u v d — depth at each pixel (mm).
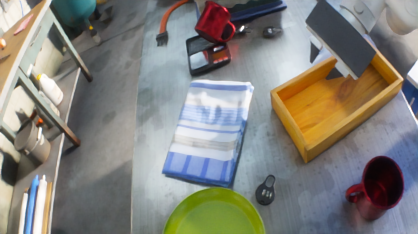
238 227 486
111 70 2330
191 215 520
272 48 704
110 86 2213
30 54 1460
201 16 707
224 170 535
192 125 623
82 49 2723
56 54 2652
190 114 638
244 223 487
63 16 2492
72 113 2190
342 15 419
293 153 538
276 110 579
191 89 674
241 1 754
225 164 543
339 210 452
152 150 633
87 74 2267
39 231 1357
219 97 646
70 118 2163
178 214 515
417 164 437
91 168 1807
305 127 549
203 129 612
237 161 563
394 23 400
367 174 439
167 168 578
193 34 819
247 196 518
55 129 1843
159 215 543
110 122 1988
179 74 741
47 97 1886
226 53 720
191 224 511
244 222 488
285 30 729
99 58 2502
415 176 427
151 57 815
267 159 547
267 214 489
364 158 486
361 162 484
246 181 535
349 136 520
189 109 648
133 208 565
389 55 1642
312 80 589
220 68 712
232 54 728
